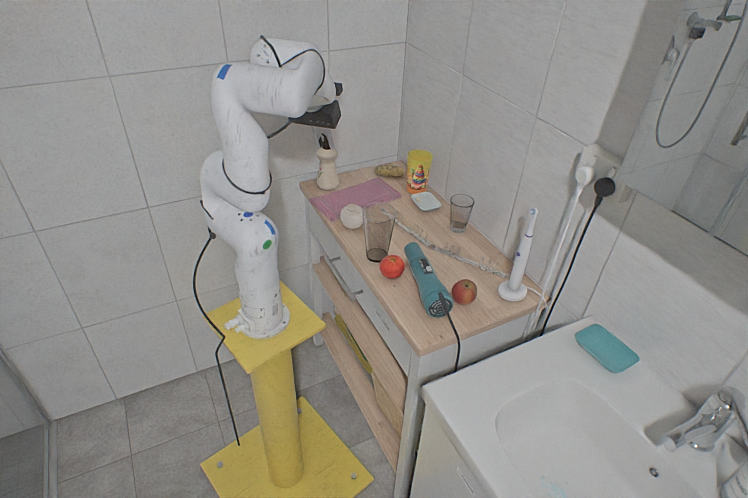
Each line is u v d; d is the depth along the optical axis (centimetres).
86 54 119.9
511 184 128.5
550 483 95.9
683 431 80.5
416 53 153.2
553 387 100.5
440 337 113.3
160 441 175.4
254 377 127.9
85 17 115.6
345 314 163.5
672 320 95.8
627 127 93.9
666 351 98.9
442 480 104.0
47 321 156.1
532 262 128.9
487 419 91.5
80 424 179.4
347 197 156.1
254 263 103.2
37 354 161.3
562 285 112.2
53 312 155.3
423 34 147.1
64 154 130.5
